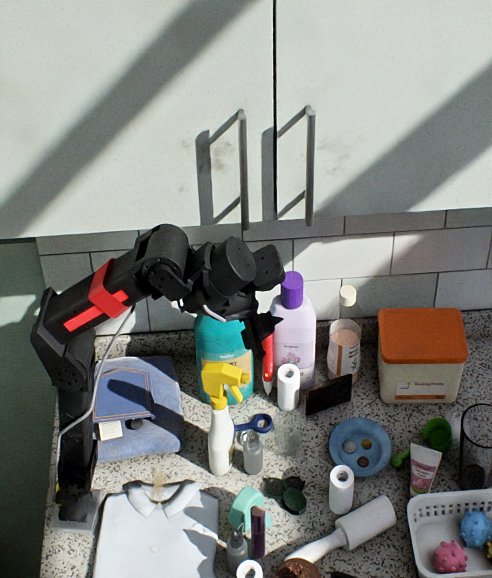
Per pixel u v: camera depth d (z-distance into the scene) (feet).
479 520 5.465
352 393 6.339
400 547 5.594
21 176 4.415
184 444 6.067
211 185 4.513
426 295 6.401
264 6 3.959
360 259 6.169
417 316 6.201
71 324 4.670
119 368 6.326
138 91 4.174
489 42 4.124
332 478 5.615
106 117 4.246
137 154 4.379
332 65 4.152
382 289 6.343
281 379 6.104
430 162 4.505
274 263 4.534
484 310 6.513
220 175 4.480
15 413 6.946
